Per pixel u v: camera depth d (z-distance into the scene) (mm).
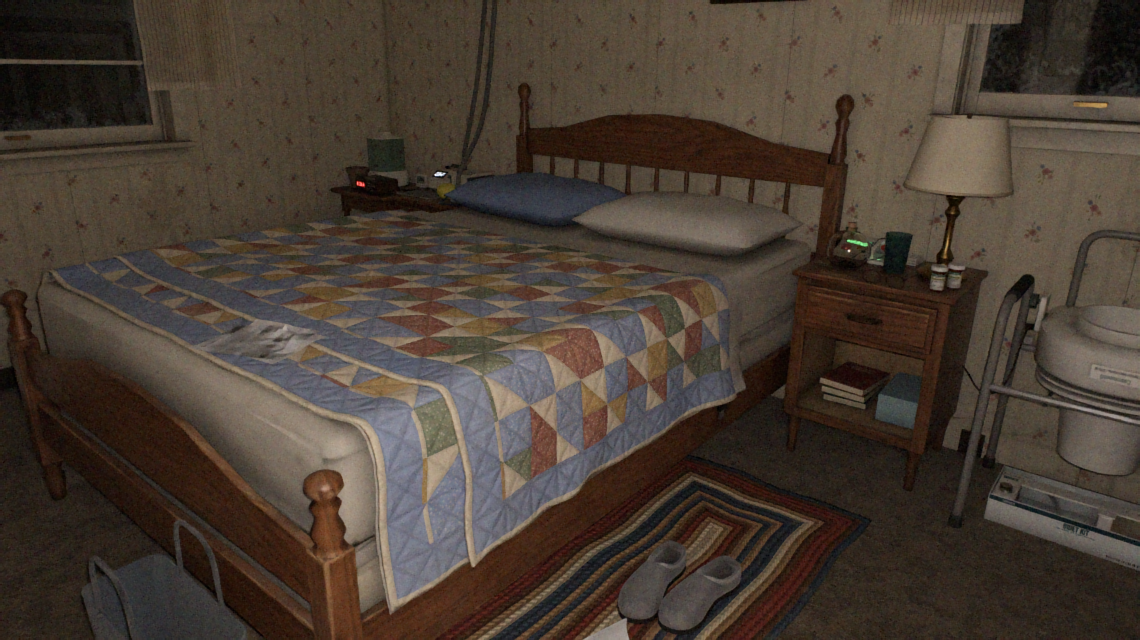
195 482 1417
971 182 2009
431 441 1257
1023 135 2150
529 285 1919
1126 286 2089
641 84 2925
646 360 1724
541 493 1508
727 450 2466
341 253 2226
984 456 2382
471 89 3514
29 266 2824
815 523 2065
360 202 3659
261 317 1676
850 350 2624
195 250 2183
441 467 1281
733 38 2644
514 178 2908
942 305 2039
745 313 2215
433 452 1262
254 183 3441
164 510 1567
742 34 2620
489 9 3329
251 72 3322
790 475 2321
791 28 2508
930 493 2234
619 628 1598
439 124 3709
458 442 1287
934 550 1969
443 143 3723
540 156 3341
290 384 1352
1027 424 2333
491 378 1358
